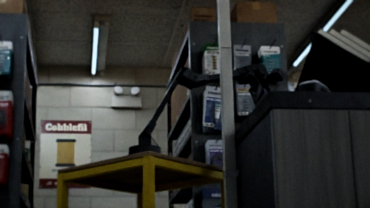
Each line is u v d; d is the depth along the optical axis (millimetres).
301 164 2059
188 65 4709
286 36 6284
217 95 4312
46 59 6709
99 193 6604
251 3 4724
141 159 2515
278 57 4474
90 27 5995
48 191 6550
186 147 4891
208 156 4234
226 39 2646
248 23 4618
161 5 5601
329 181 2056
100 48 6301
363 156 2089
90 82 6876
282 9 5723
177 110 5229
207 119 4279
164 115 6882
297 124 2090
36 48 6399
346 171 2070
